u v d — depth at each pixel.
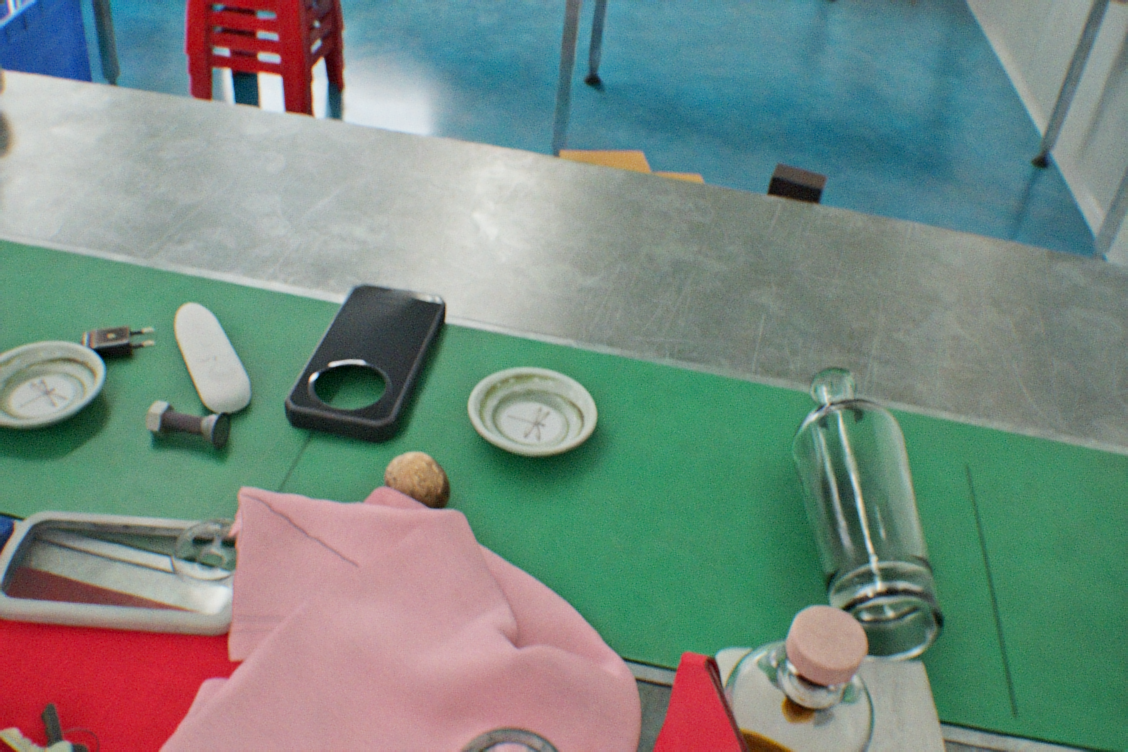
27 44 1.719
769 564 0.672
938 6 4.595
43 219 0.933
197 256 0.906
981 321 0.946
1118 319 0.977
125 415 0.727
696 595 0.645
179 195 0.990
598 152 2.415
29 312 0.813
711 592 0.648
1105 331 0.956
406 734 0.544
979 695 0.599
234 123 1.130
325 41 2.934
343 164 1.072
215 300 0.851
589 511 0.696
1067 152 3.248
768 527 0.699
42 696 0.540
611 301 0.910
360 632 0.569
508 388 0.773
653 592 0.644
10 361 0.734
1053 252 1.076
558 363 0.826
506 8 3.891
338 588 0.596
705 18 4.036
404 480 0.655
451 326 0.853
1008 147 3.301
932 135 3.304
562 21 3.828
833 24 4.165
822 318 0.921
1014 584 0.676
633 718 0.551
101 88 1.178
